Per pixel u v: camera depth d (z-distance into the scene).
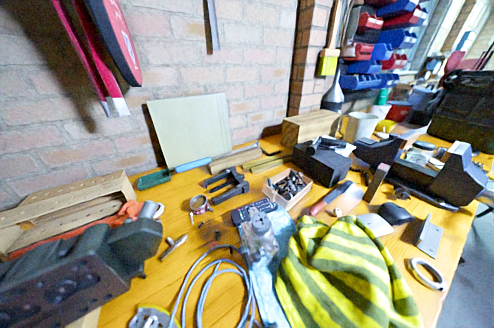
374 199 0.506
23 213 0.372
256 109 0.874
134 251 0.282
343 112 1.410
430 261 0.342
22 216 0.365
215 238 0.400
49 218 0.448
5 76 0.402
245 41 0.687
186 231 0.419
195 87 0.658
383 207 0.440
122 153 0.615
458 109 0.819
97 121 0.535
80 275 0.224
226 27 0.625
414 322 0.244
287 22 0.757
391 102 1.211
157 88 0.588
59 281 0.215
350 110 1.465
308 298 0.271
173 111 0.609
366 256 0.289
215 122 0.714
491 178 1.933
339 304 0.251
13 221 0.353
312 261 0.291
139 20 0.488
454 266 0.332
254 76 0.782
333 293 0.267
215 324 0.264
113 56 0.332
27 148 0.474
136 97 0.564
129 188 0.498
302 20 0.757
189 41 0.580
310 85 0.882
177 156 0.668
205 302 0.290
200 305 0.286
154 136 0.651
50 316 0.220
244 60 0.721
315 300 0.266
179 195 0.542
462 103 0.805
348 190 0.546
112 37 0.312
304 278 0.289
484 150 0.746
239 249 0.295
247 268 0.334
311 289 0.278
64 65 0.447
